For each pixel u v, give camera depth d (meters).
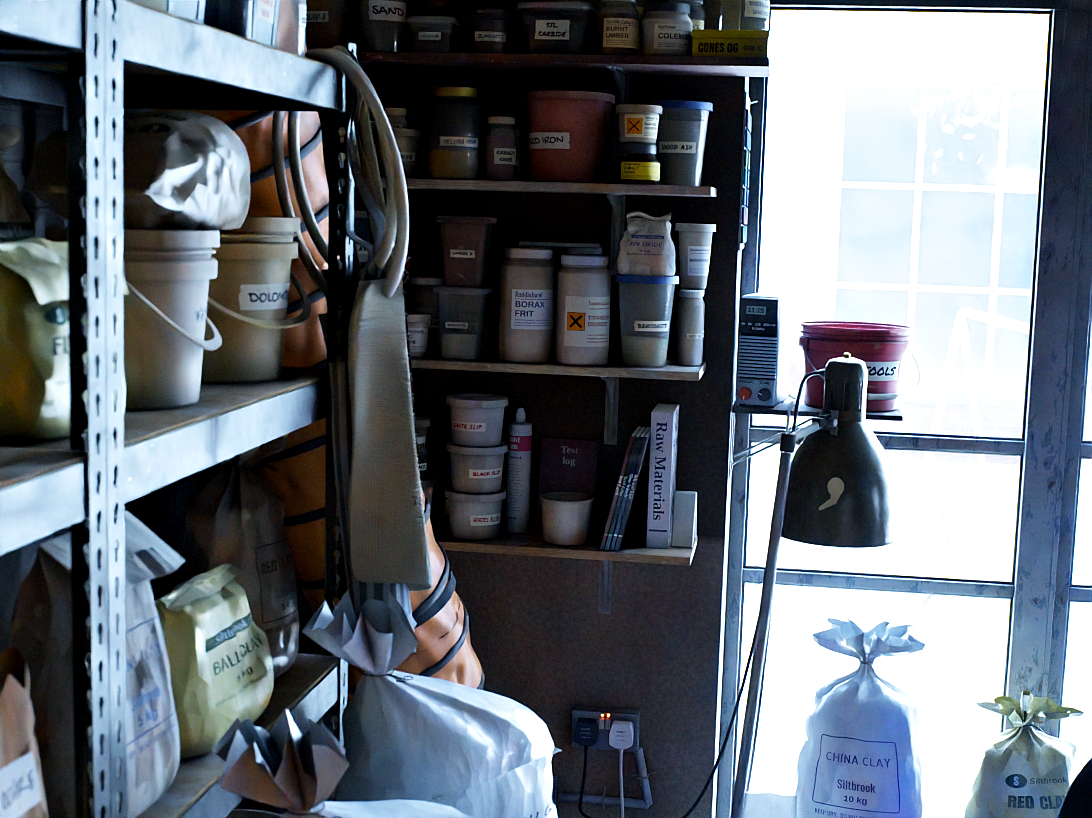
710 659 3.377
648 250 3.087
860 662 3.373
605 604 3.390
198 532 2.230
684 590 3.367
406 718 2.191
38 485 1.394
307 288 2.631
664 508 3.186
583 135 3.092
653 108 3.046
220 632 2.009
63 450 1.520
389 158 2.147
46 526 1.413
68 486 1.453
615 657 3.410
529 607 3.427
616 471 3.358
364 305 2.216
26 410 1.538
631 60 3.024
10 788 1.406
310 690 2.258
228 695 1.996
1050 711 3.314
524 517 3.319
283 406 2.067
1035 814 3.272
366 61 3.120
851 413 2.793
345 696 2.421
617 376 3.105
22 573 1.918
